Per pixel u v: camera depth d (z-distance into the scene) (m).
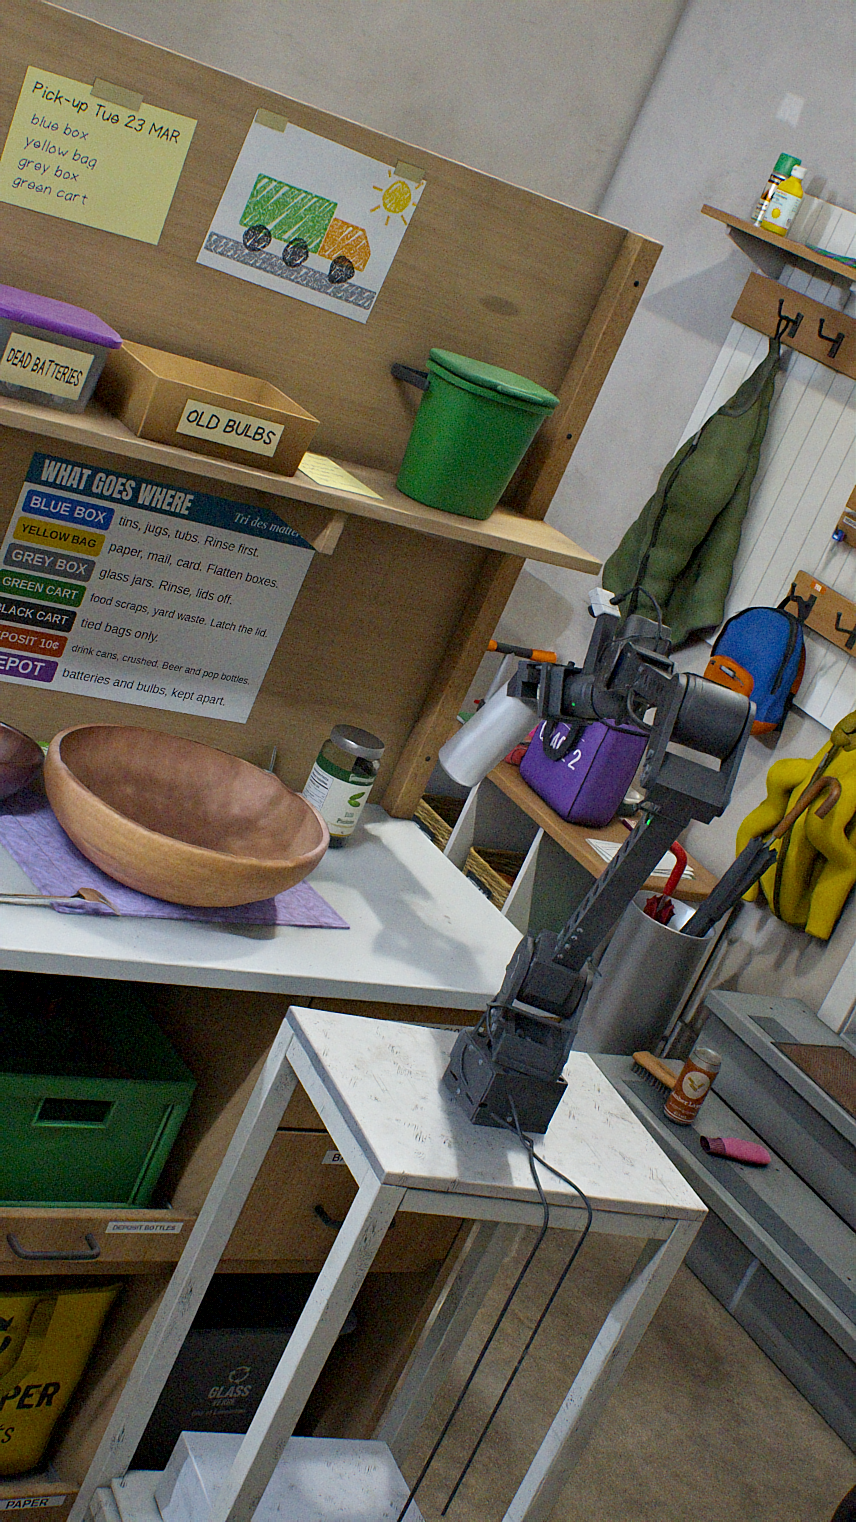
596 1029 4.442
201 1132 2.511
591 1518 3.152
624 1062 4.304
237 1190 2.363
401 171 2.515
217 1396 2.750
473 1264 2.566
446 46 5.067
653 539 4.867
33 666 2.598
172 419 2.338
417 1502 3.027
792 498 4.749
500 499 2.823
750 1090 4.269
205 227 2.430
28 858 2.350
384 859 2.789
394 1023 2.373
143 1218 2.436
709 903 4.403
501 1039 2.219
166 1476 2.473
